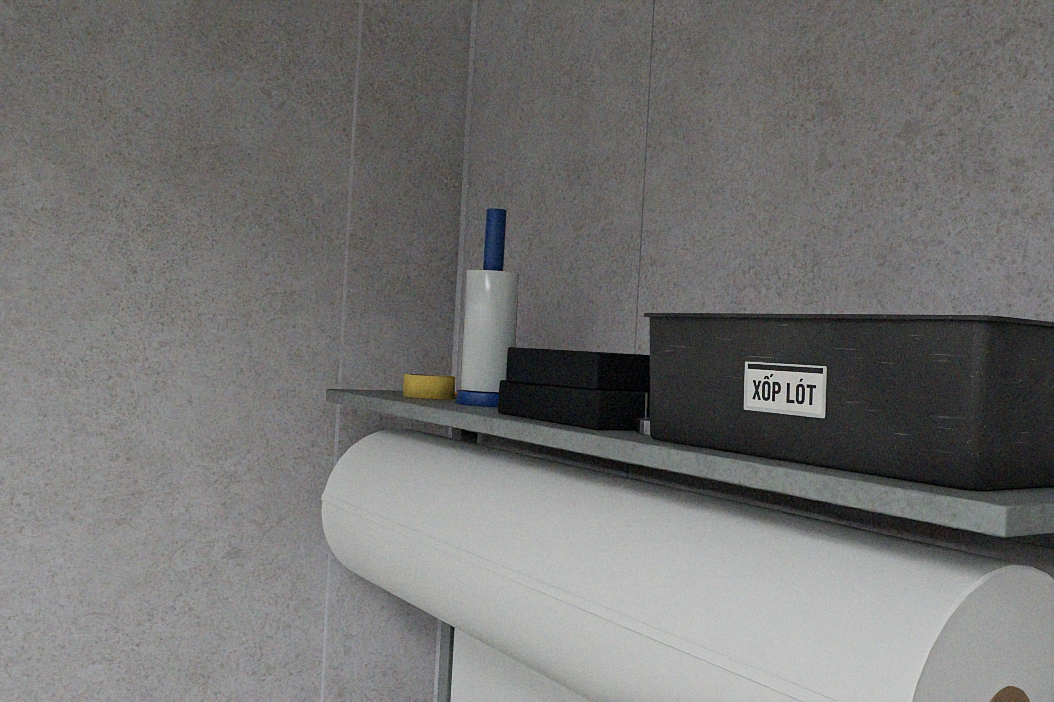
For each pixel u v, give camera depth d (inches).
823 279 54.82
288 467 80.64
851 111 53.75
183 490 76.27
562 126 76.41
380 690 85.59
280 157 79.51
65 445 71.74
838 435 38.62
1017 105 45.90
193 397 76.46
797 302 56.28
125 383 73.79
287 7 79.43
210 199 76.68
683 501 48.21
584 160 73.83
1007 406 34.62
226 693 78.50
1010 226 45.92
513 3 83.19
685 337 45.66
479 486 59.17
